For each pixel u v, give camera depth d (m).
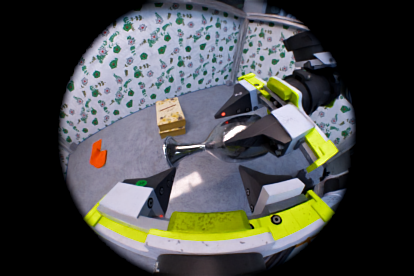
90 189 0.234
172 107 0.434
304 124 0.071
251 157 0.135
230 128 0.133
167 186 0.094
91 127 0.370
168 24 0.285
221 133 0.137
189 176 0.338
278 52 0.398
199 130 0.467
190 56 0.478
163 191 0.083
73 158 0.286
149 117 0.501
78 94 0.231
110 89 0.343
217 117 0.152
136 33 0.244
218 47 0.513
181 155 0.157
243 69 0.665
